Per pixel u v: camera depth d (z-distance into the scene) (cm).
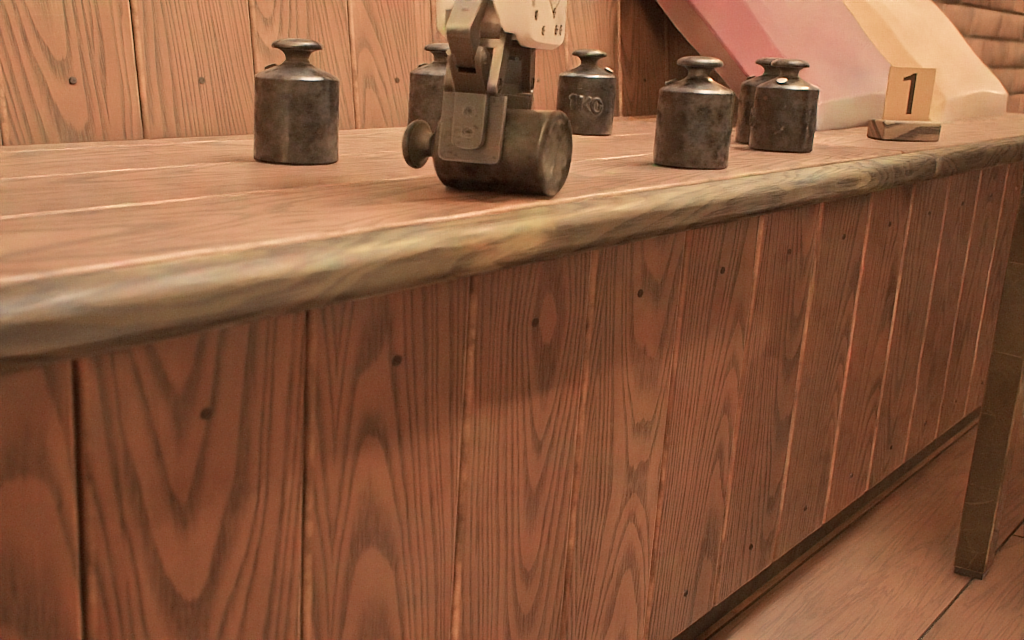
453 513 62.3
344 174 71.5
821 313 99.7
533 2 60.1
